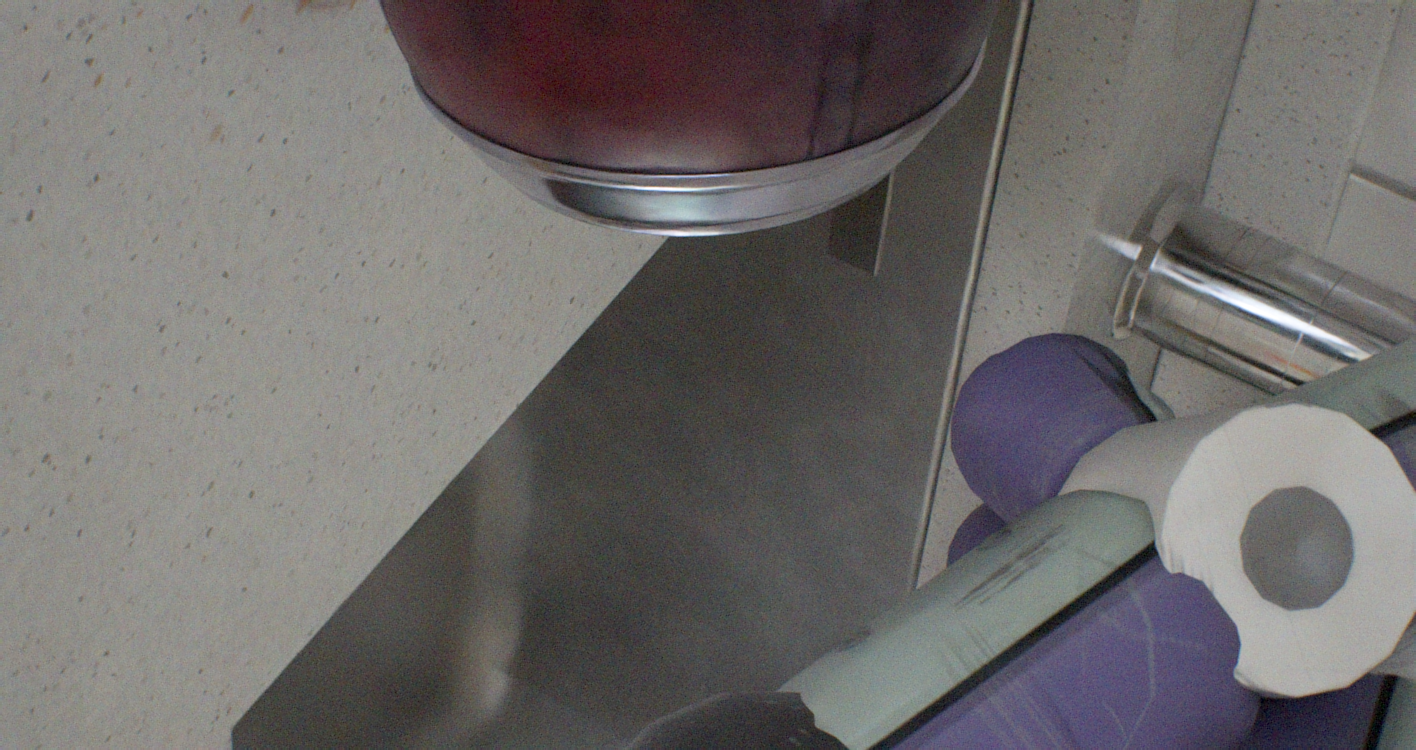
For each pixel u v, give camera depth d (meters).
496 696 1.168
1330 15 0.949
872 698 0.165
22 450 0.390
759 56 0.354
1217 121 0.995
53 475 0.400
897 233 0.933
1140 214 0.950
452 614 1.148
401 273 0.470
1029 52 0.860
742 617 1.102
